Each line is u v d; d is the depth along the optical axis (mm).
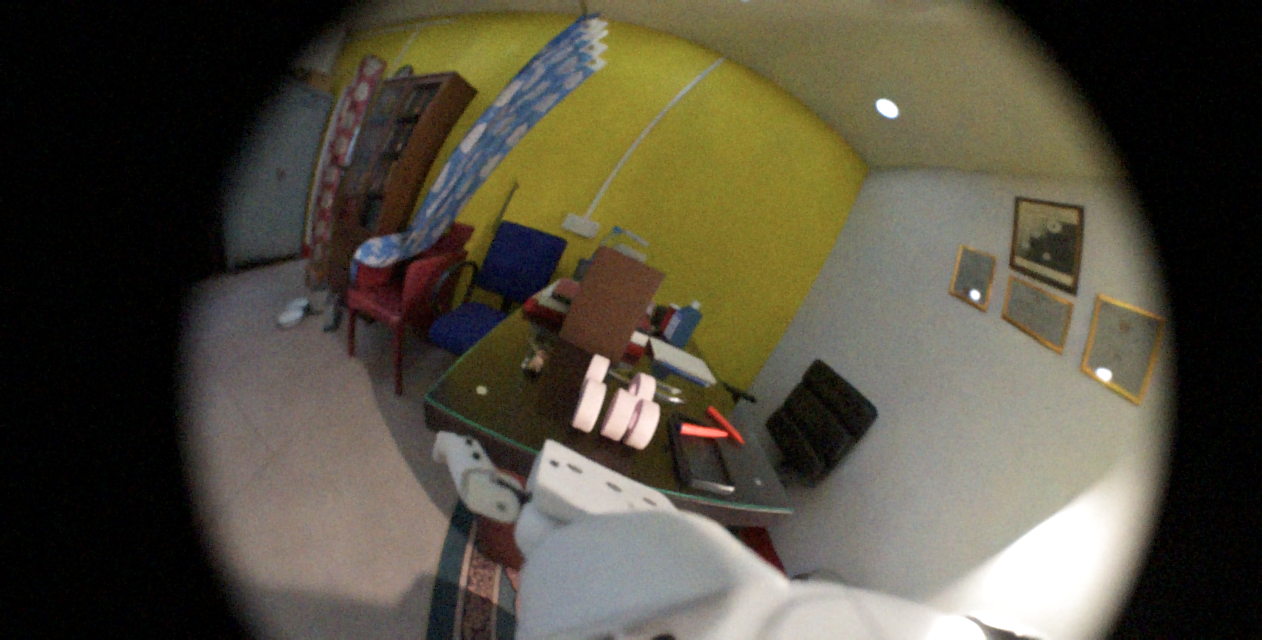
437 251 963
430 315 1218
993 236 288
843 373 1196
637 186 1176
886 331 990
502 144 740
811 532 995
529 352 468
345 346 547
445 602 325
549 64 360
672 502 365
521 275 1109
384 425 610
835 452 947
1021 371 239
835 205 1321
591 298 538
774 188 1255
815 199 1299
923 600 312
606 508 94
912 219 814
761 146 1093
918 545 486
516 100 462
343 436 354
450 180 575
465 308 963
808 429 1121
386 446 562
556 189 1090
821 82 529
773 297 1613
